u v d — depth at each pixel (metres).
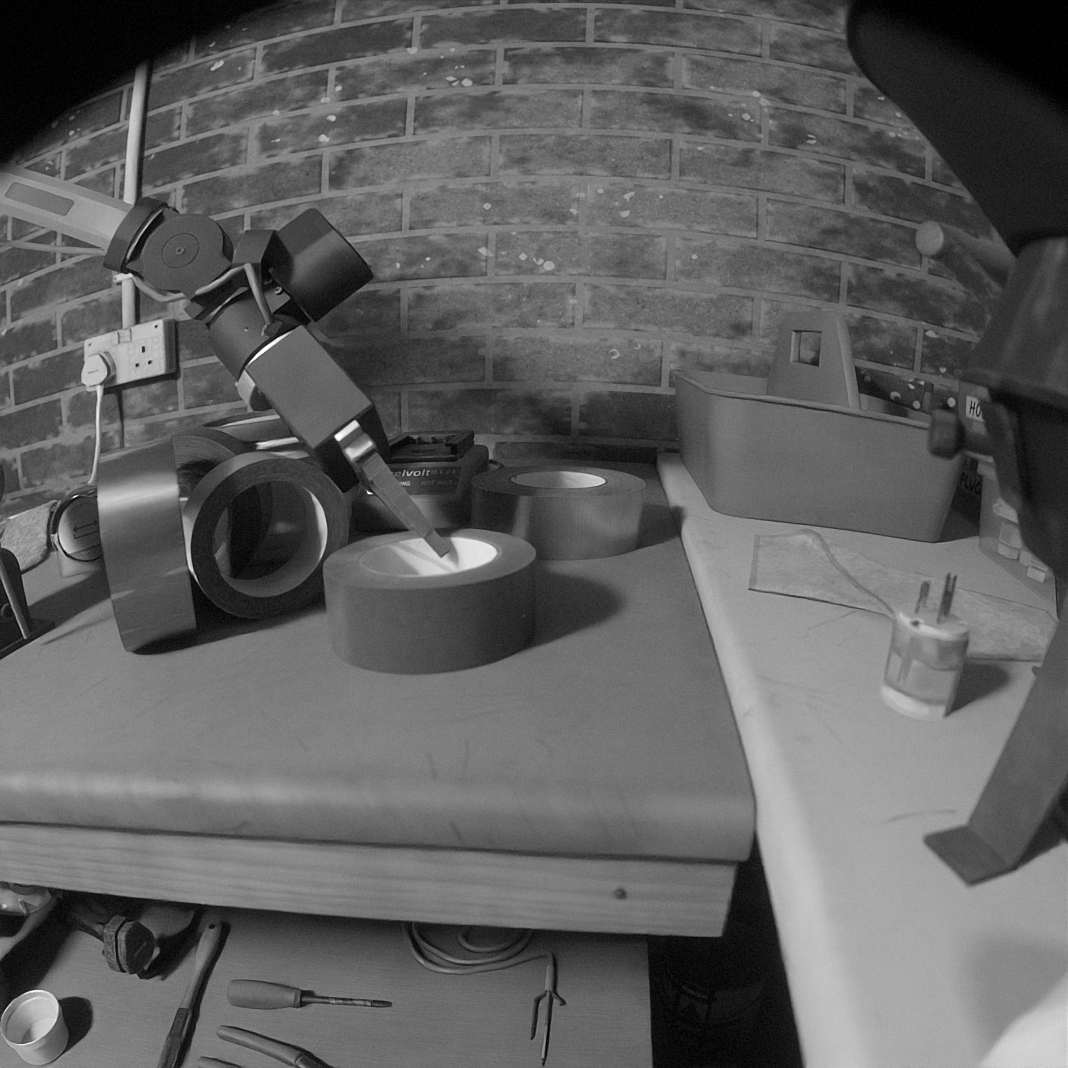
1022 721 0.254
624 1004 0.686
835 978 0.221
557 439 0.950
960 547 0.661
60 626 0.491
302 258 0.388
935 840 0.267
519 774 0.331
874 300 0.797
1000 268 0.282
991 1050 0.194
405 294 0.829
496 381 0.904
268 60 0.580
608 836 0.327
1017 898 0.248
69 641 0.464
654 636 0.458
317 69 0.603
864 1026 0.204
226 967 0.696
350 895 0.370
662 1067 1.351
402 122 0.669
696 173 0.714
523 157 0.709
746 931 1.309
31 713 0.377
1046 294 0.178
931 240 0.275
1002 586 0.567
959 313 0.789
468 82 0.634
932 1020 0.204
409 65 0.611
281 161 0.692
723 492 0.644
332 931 0.745
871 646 0.424
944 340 0.817
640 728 0.367
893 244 0.744
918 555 0.611
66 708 0.381
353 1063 0.620
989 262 0.279
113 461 0.363
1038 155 0.137
